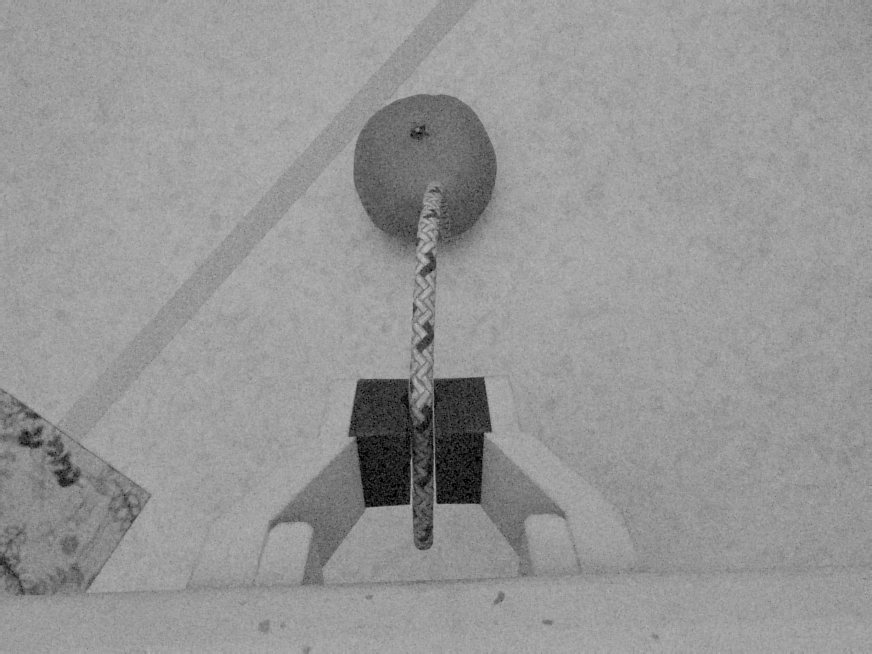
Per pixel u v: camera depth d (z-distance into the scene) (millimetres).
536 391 266
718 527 257
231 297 274
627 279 270
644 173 275
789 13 282
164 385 270
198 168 281
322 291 273
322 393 268
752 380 264
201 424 268
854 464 259
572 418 264
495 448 84
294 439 266
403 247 274
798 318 266
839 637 50
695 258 270
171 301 274
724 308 268
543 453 82
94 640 50
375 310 271
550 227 274
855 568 58
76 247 278
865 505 257
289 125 282
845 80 278
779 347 265
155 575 261
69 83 287
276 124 282
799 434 261
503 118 280
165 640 50
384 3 288
